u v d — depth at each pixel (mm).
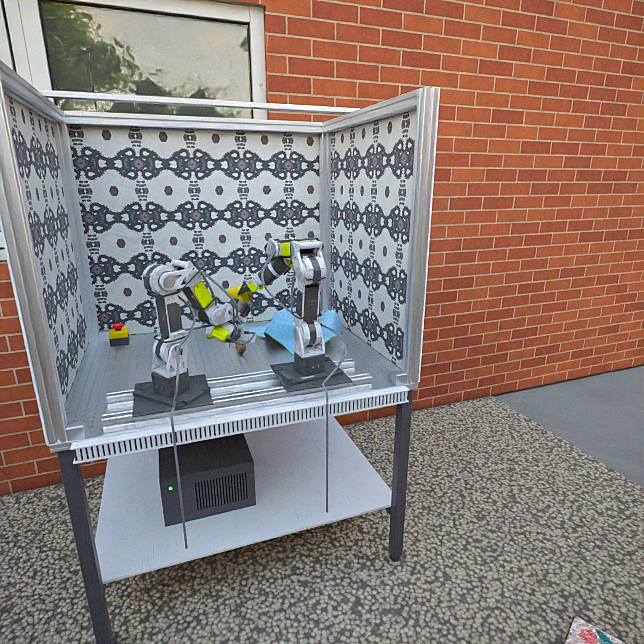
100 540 1462
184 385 1261
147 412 1167
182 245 1870
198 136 1776
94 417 1238
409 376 1430
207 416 1240
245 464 1557
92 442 1122
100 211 1731
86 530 1211
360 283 1790
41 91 1302
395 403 1402
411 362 1417
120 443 1135
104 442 1122
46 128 1465
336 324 1809
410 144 1347
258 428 1260
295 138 1907
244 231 1942
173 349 1207
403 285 1473
